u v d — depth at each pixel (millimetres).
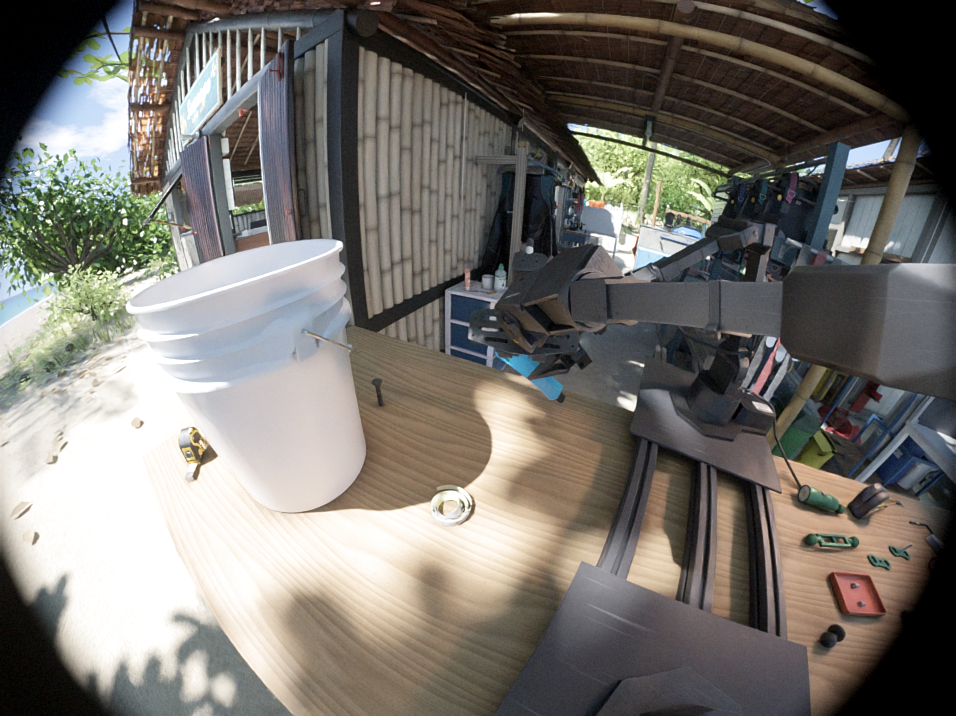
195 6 520
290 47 564
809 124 731
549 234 1823
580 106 2137
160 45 822
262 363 250
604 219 5735
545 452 533
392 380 711
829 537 259
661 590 286
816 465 1060
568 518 409
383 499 430
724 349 469
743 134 1321
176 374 213
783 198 832
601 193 8556
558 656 207
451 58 1073
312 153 927
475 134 1596
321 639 231
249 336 231
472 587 317
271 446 299
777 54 413
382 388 682
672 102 1411
